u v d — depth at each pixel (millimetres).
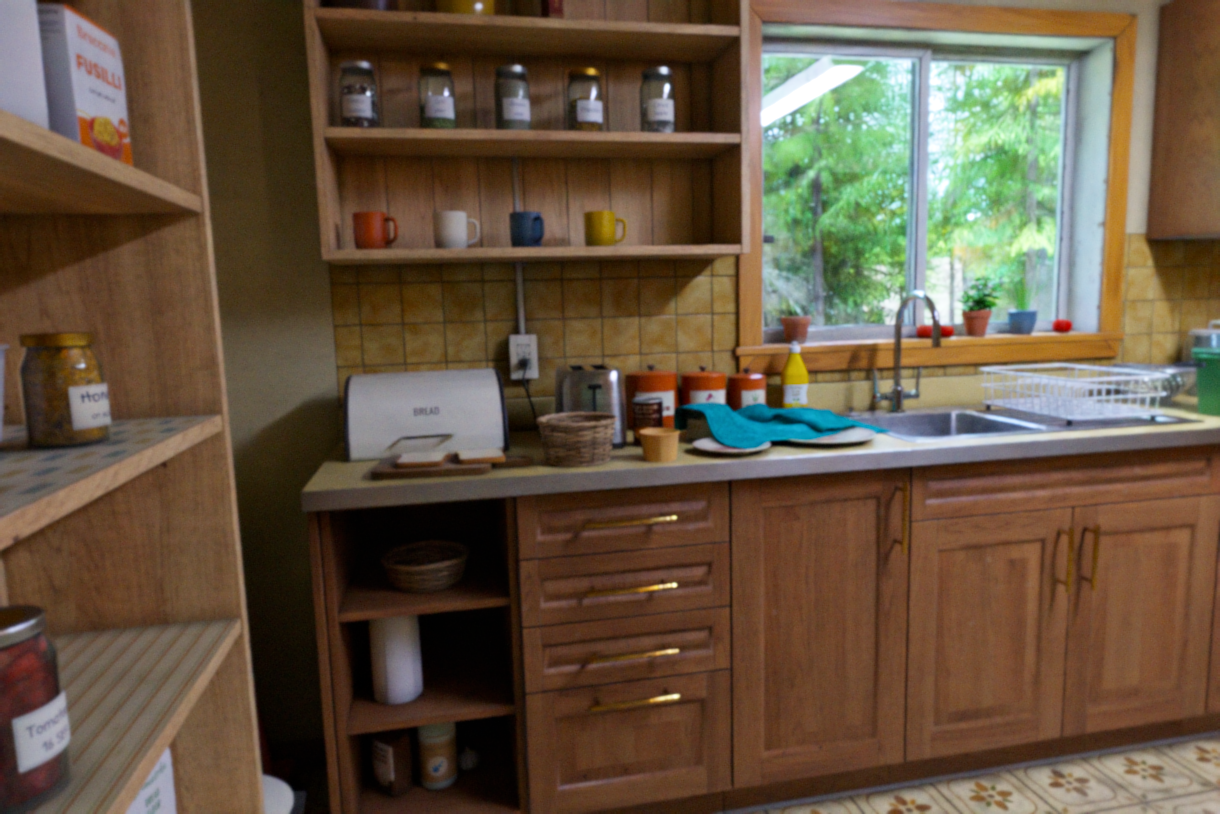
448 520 2227
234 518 1148
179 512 1130
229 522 1146
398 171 2091
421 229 2121
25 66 760
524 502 1691
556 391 1989
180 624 1142
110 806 722
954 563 1931
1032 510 1964
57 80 895
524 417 2232
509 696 1820
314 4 1804
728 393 2262
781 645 1861
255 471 2124
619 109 2188
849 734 1935
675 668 1811
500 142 1946
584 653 1763
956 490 1906
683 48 2086
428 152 2047
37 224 1050
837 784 2014
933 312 2160
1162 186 2530
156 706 904
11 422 1073
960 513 1914
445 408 1919
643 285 2279
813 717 1902
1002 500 1934
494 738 2101
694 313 2319
